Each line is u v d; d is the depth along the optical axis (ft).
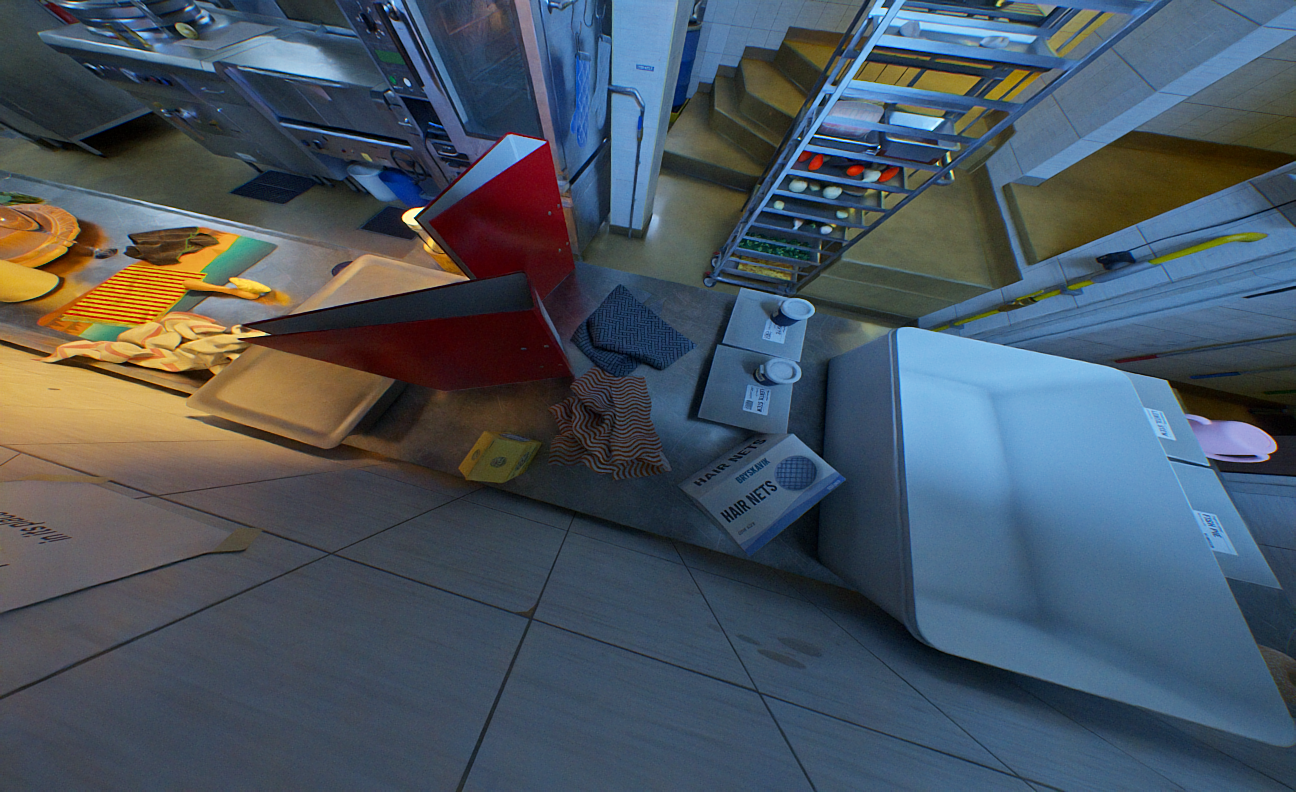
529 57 2.892
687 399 1.805
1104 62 4.625
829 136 3.124
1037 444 1.584
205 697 0.389
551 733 0.456
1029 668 0.930
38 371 1.632
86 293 2.534
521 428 1.688
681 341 1.996
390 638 0.549
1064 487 1.438
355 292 1.846
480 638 0.603
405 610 0.624
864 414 1.478
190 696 0.386
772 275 5.660
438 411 1.718
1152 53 4.086
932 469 1.651
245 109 5.468
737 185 8.165
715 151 8.193
